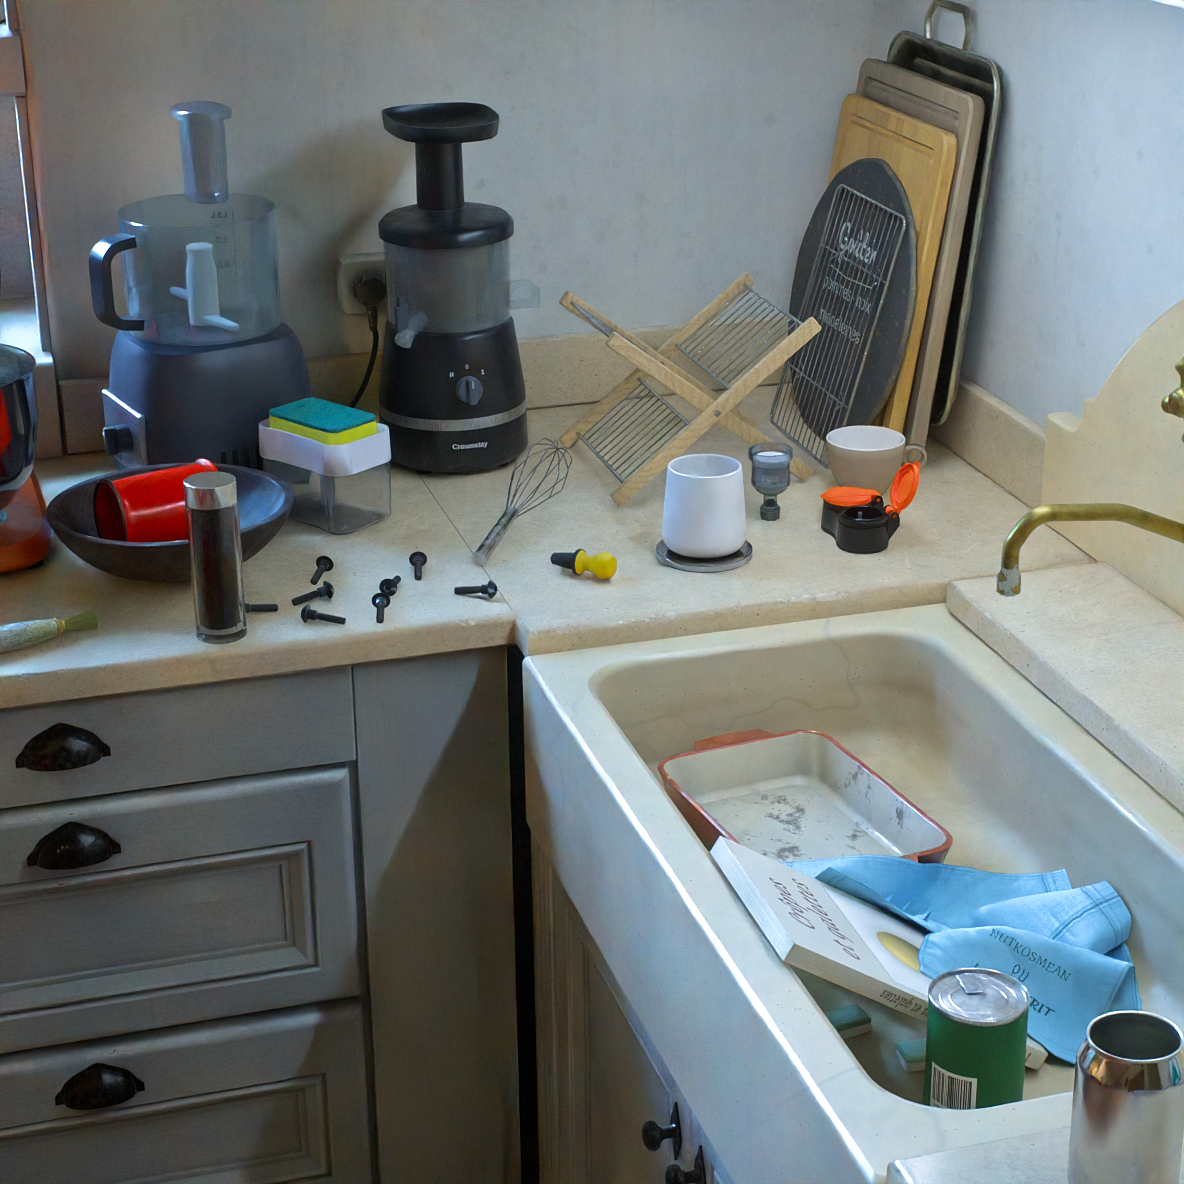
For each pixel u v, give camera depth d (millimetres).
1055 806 2036
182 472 2354
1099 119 2328
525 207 2819
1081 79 2354
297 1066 2401
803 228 2933
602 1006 2254
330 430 2445
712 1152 1889
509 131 2779
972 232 2548
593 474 2661
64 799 2232
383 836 2352
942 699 2250
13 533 2400
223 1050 2369
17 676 2154
